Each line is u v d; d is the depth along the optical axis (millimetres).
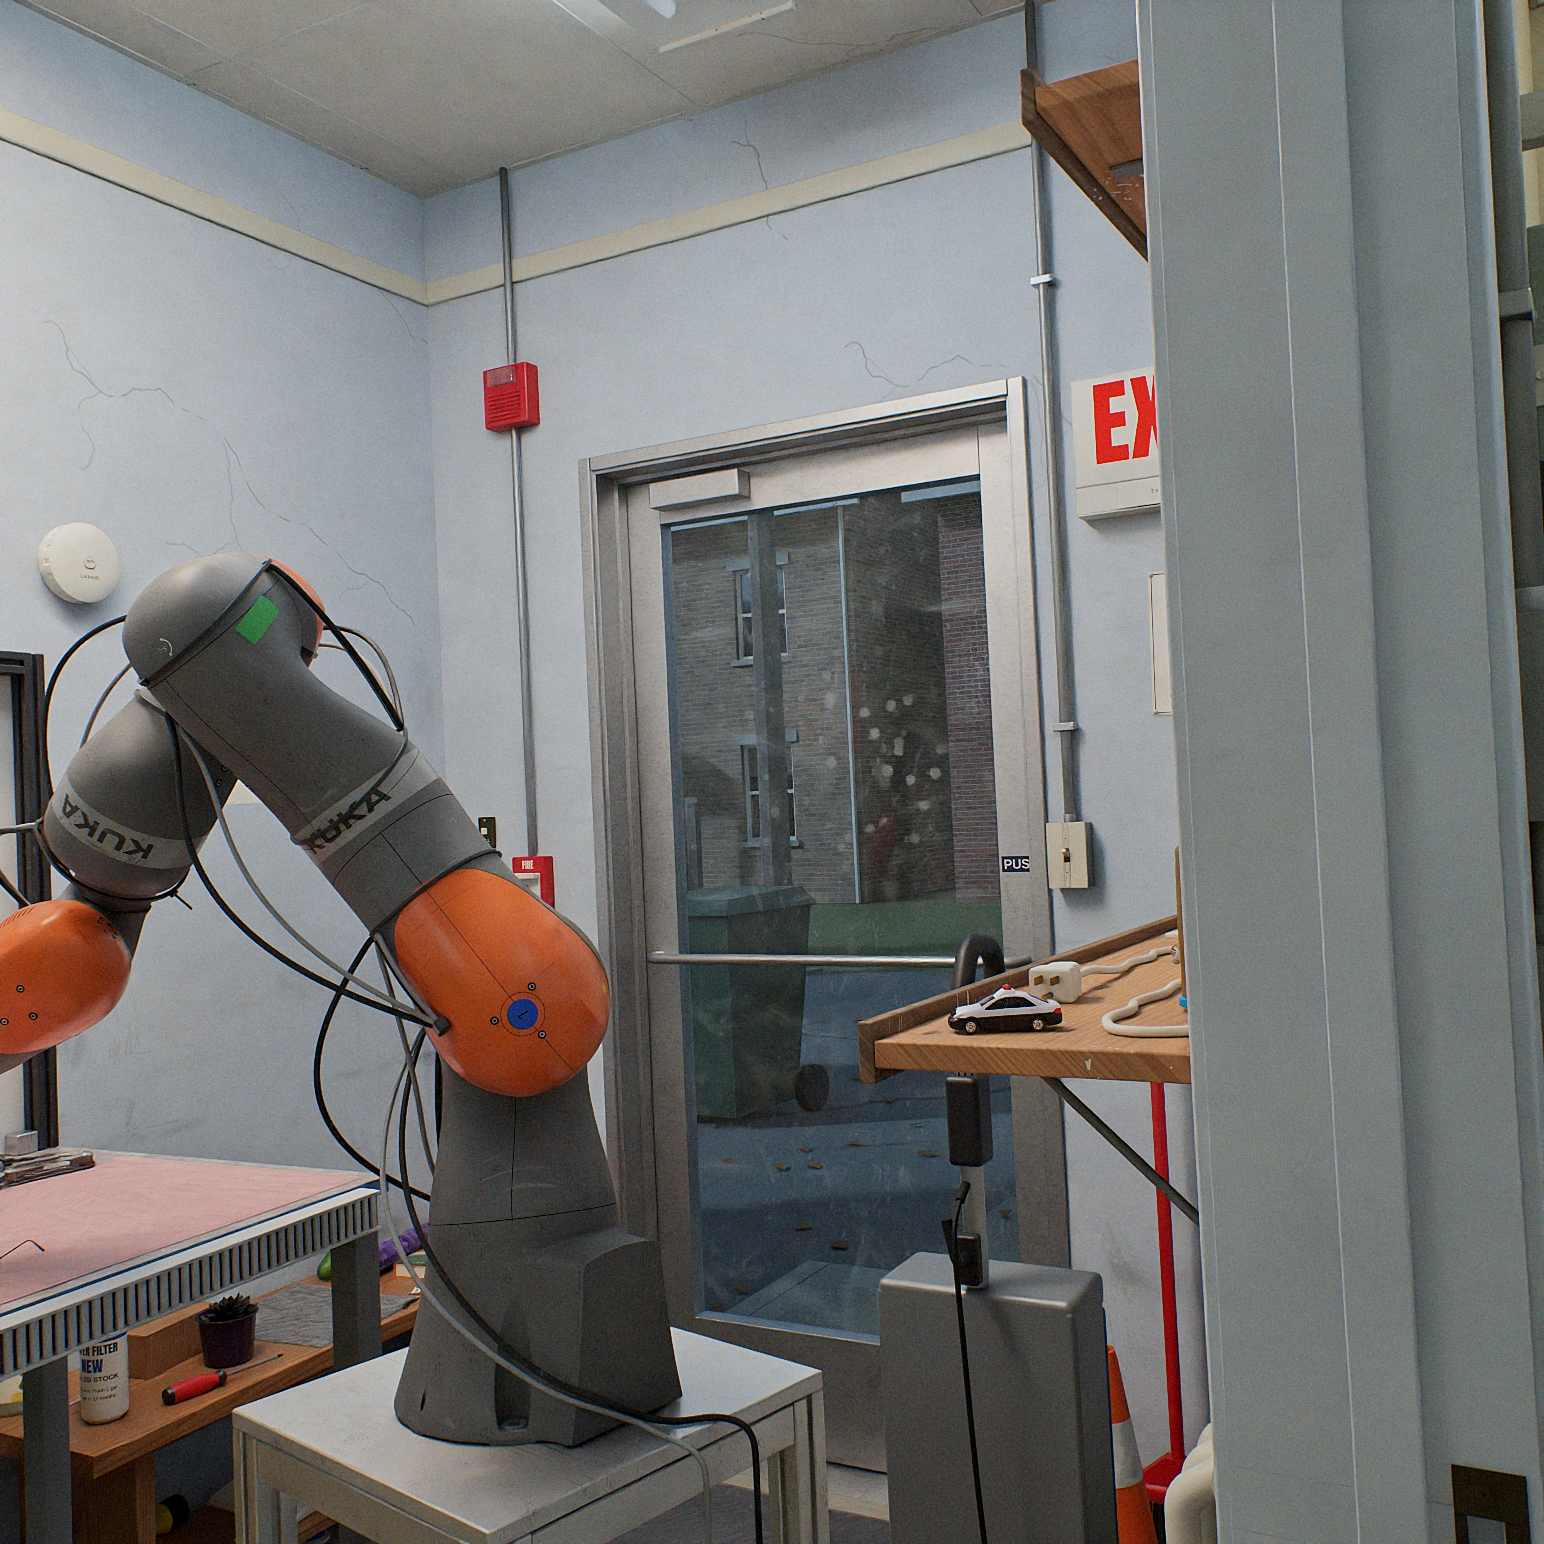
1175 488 797
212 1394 2348
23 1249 1512
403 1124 1357
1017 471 2697
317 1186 1713
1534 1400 714
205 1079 2756
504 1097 1385
